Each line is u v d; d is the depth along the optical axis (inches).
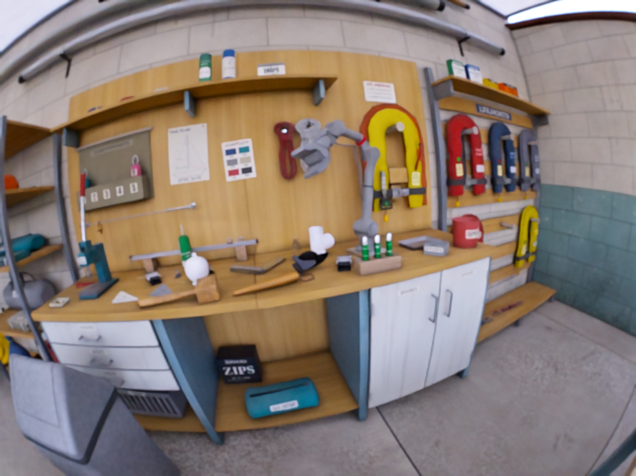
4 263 21.79
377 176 50.59
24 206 35.55
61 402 12.26
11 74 22.80
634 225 31.50
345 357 47.50
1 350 28.58
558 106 53.33
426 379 43.32
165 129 43.27
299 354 59.62
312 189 52.69
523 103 53.91
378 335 37.53
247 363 48.94
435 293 38.71
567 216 60.61
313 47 47.29
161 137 43.39
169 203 46.38
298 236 53.86
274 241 52.89
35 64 24.51
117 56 36.46
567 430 20.02
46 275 40.53
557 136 58.17
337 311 49.23
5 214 20.11
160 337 30.41
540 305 67.06
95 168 40.17
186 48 40.91
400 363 40.18
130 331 28.47
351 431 40.16
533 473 16.13
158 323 30.02
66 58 29.85
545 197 69.91
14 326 23.59
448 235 52.82
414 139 50.98
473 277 40.49
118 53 36.32
